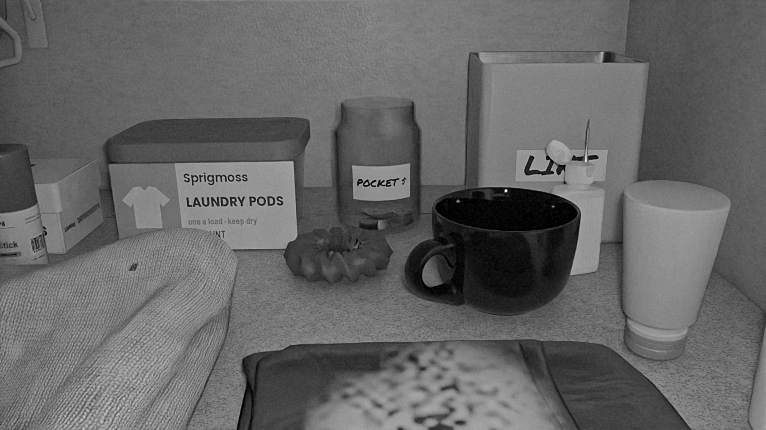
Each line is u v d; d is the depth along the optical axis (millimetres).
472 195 536
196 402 369
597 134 589
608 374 366
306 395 339
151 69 779
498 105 583
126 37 767
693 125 607
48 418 282
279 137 598
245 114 797
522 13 763
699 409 373
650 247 391
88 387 303
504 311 470
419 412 325
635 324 425
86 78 781
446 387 345
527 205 533
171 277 408
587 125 570
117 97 789
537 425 297
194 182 597
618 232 617
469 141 690
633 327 425
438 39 771
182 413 348
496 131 590
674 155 648
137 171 593
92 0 754
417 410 327
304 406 331
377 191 636
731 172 541
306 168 819
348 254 544
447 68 782
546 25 767
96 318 397
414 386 346
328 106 795
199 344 404
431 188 811
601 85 575
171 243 431
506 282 452
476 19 764
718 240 388
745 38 515
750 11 507
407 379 351
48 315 399
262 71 781
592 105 581
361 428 296
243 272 570
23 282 407
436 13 762
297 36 769
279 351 371
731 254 543
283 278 557
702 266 389
